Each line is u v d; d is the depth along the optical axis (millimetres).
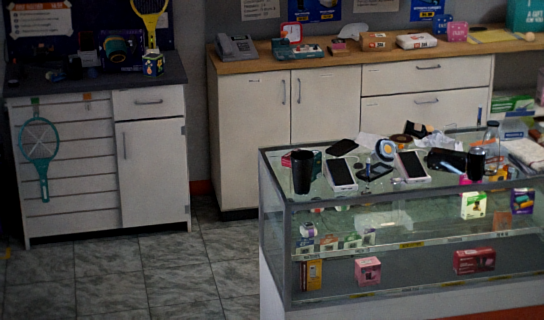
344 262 3917
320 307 3630
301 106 5020
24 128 4730
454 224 4197
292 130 5065
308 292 3719
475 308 3788
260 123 5010
